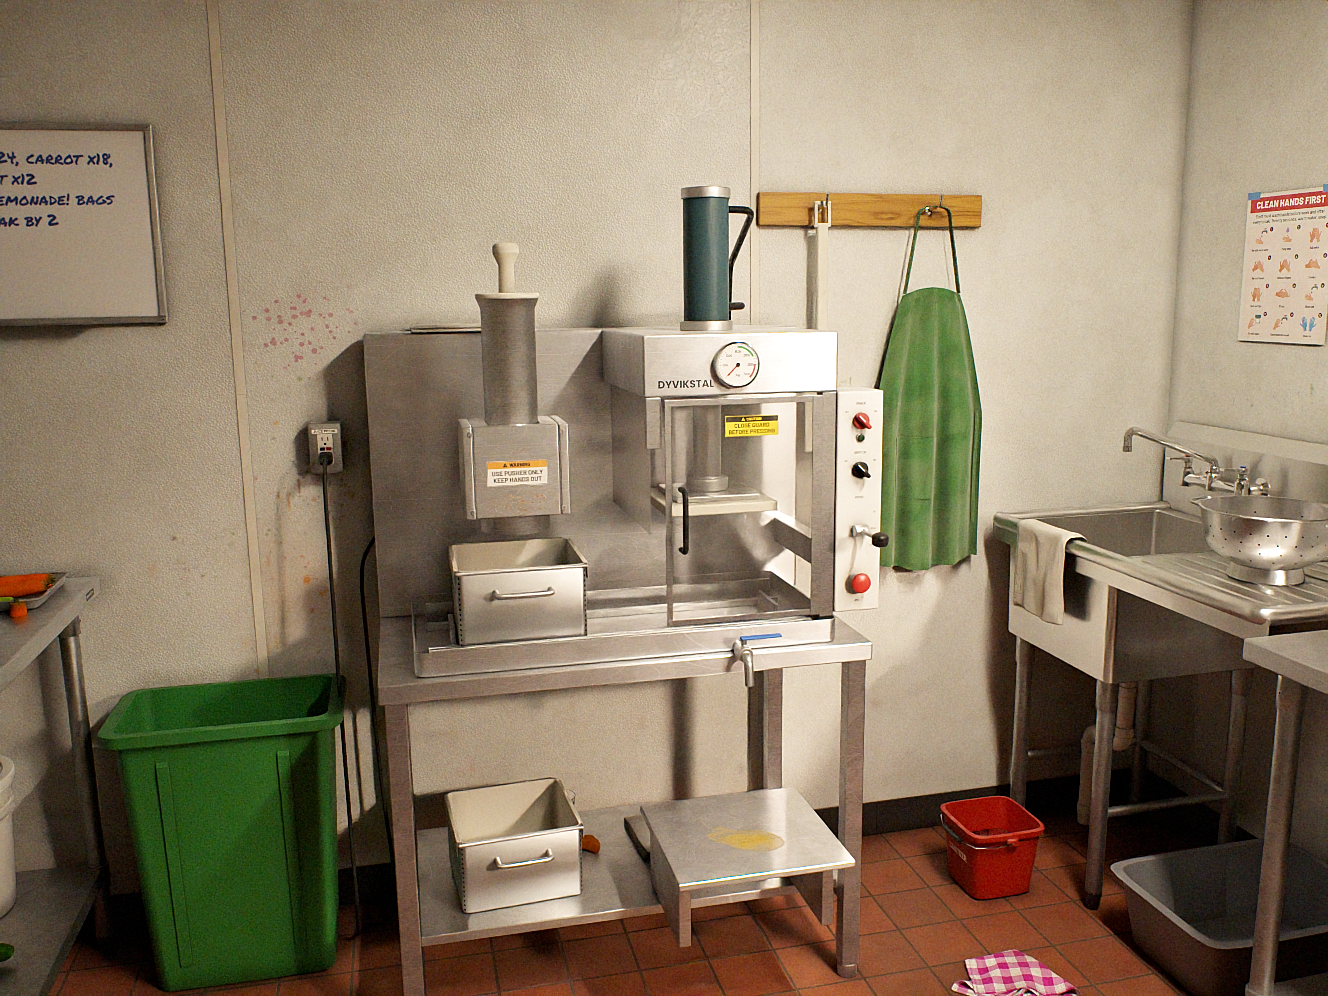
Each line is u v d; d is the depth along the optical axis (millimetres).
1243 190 2784
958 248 2874
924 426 2863
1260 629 2049
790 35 2673
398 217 2530
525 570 2223
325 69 2438
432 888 2432
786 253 2766
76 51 2315
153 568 2533
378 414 2447
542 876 2363
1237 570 2317
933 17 2751
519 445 2204
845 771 2373
